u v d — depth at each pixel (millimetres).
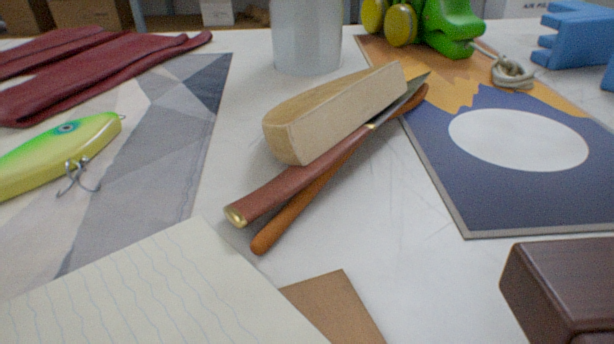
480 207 241
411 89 343
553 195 248
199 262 206
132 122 348
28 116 352
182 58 490
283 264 208
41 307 184
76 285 195
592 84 395
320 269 205
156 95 396
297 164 249
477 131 319
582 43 415
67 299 187
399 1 511
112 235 229
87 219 241
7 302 188
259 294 187
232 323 172
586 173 267
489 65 442
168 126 340
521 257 130
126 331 167
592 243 133
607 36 418
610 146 295
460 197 249
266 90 402
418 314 181
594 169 271
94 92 395
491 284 194
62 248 221
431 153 293
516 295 134
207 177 276
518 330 173
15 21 2709
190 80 428
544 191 252
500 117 338
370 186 263
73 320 175
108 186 269
